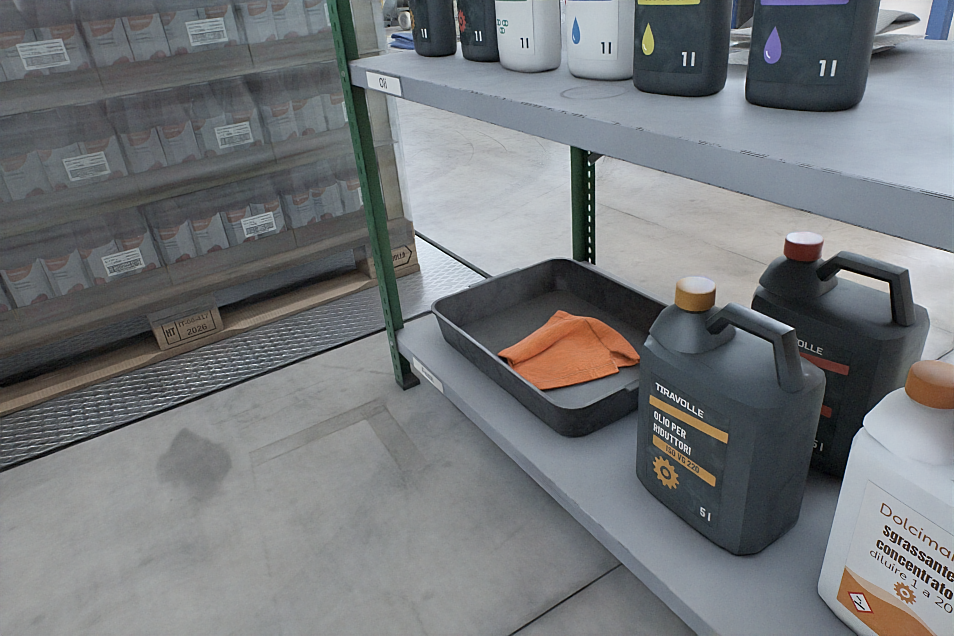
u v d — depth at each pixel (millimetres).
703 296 737
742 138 496
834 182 419
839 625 685
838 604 678
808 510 820
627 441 959
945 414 571
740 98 606
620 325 1237
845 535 646
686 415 743
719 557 771
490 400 1074
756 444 681
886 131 480
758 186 468
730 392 687
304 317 1639
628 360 1127
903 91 576
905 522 575
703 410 717
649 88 652
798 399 675
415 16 997
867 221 410
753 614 704
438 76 852
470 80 807
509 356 1144
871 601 636
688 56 609
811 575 739
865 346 761
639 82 661
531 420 1020
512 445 976
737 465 707
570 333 1190
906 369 790
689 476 775
